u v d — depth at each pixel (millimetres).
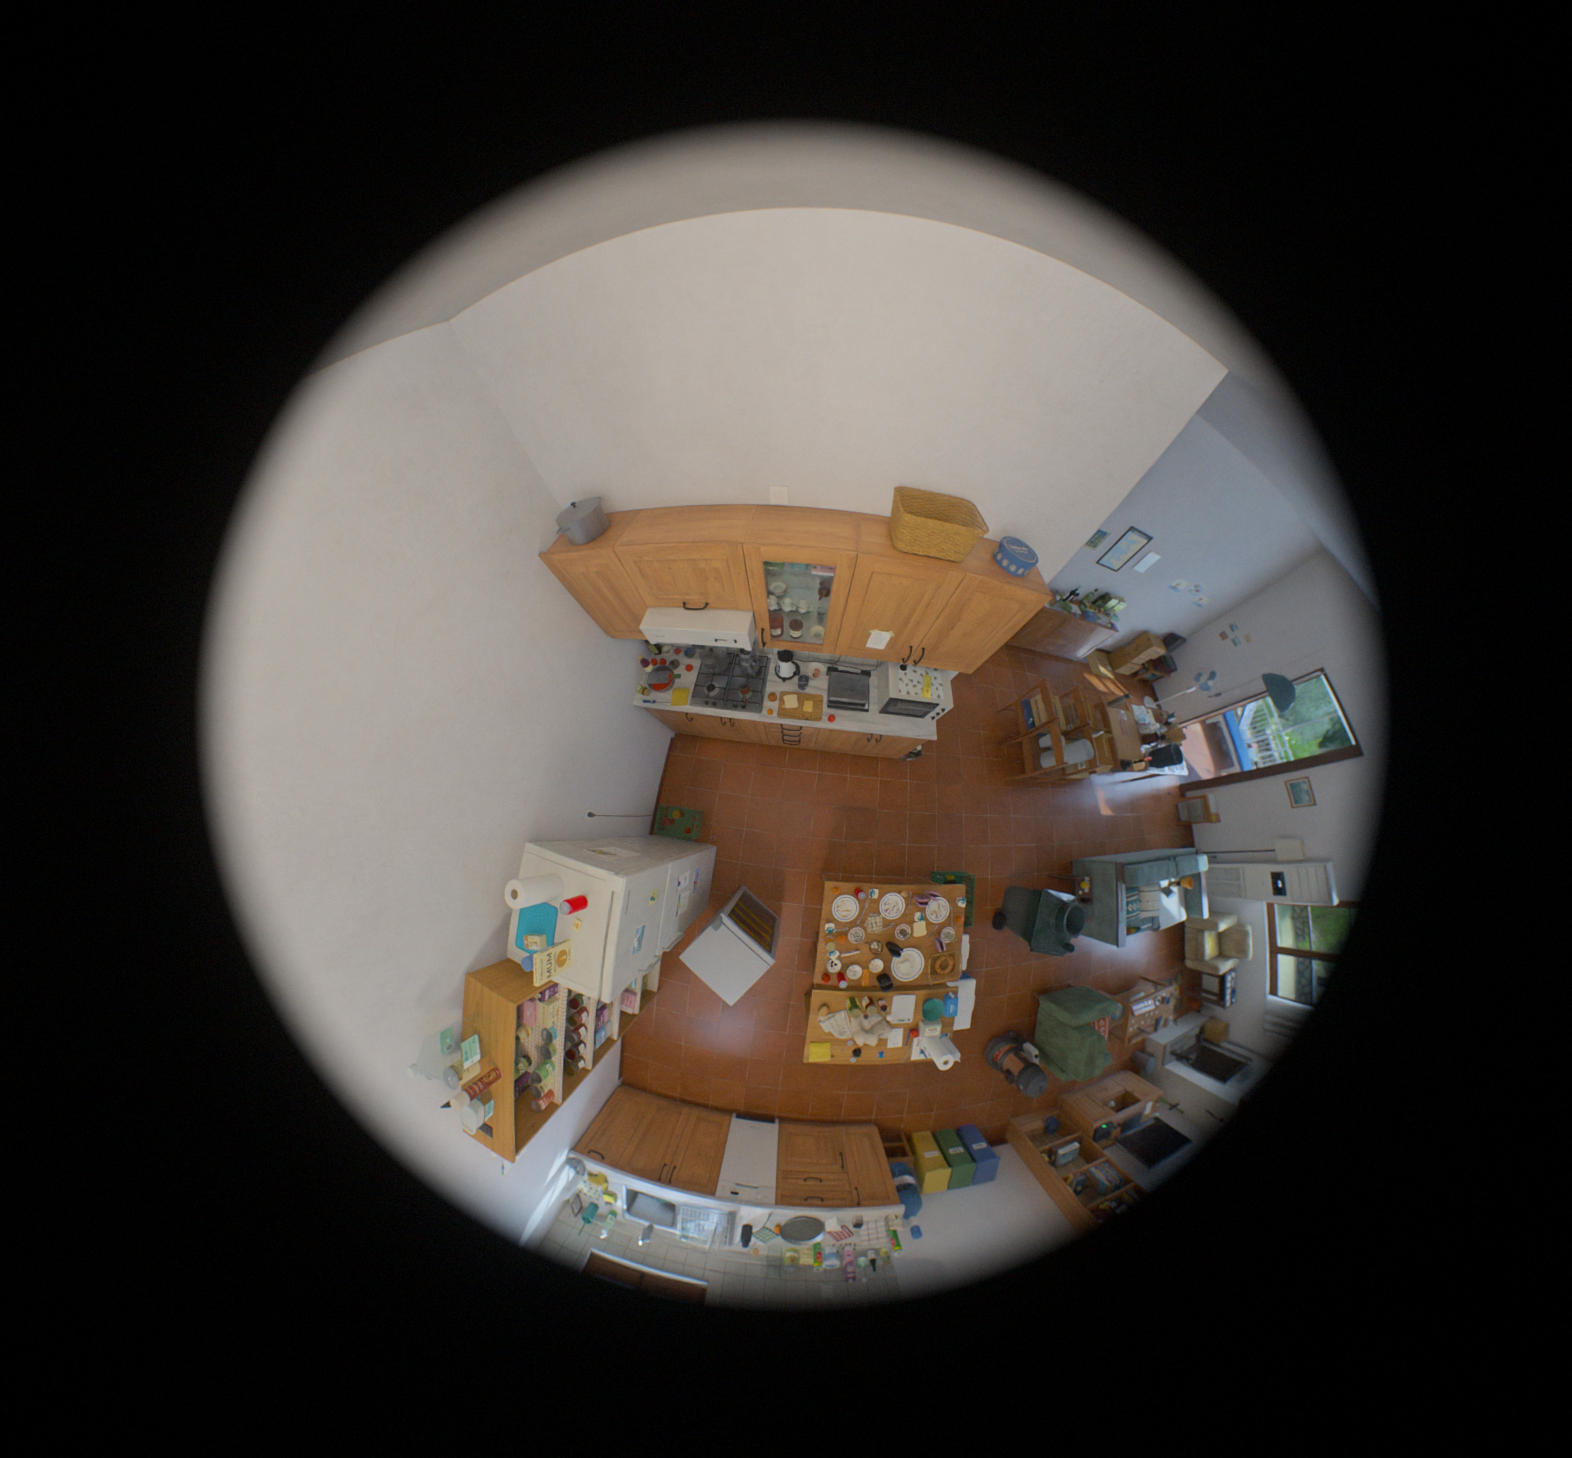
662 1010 1871
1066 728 2453
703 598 1260
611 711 1812
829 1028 1333
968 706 3065
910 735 1989
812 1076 1648
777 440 817
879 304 397
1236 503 969
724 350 539
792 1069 1679
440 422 413
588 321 405
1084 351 336
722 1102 1511
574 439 760
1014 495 827
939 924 1621
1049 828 2502
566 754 1405
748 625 1288
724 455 878
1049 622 2810
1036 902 1823
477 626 799
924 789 2709
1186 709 2590
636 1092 1430
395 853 499
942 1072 1597
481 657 839
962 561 955
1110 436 502
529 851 1001
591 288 325
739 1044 1775
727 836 2538
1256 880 1188
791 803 2664
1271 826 1234
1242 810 1622
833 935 1617
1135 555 1948
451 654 710
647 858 1401
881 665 2195
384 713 492
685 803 2647
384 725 494
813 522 1019
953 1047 1157
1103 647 3391
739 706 2059
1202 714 2332
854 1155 1074
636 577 1141
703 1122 1291
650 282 344
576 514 904
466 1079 404
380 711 480
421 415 350
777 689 2122
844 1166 980
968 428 662
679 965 2057
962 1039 1725
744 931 1563
